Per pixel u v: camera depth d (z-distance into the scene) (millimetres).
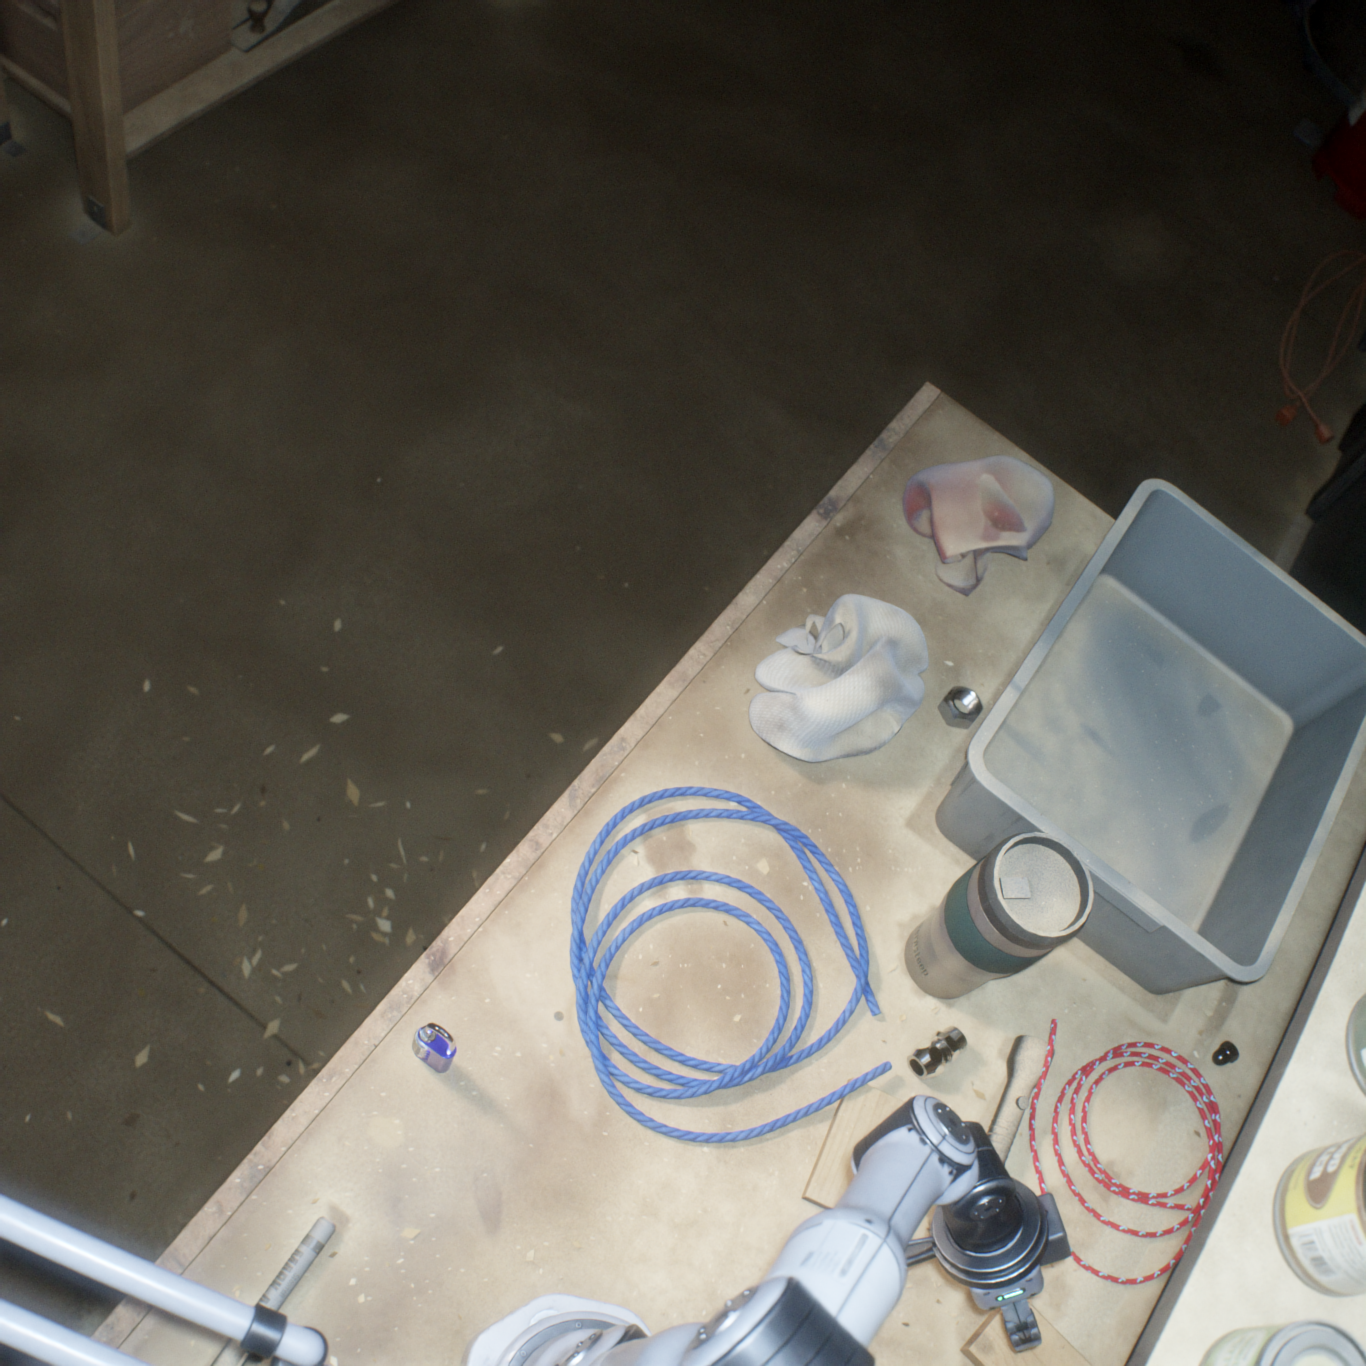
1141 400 2770
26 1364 1525
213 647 2017
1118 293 2909
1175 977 1115
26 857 1805
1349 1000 689
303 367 2283
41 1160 1638
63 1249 605
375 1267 915
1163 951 1096
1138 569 1335
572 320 2475
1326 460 2849
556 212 2590
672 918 1090
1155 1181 1086
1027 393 2688
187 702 1968
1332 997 687
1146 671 1320
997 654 1287
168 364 2219
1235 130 3359
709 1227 987
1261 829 1235
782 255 2688
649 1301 951
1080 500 1404
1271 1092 659
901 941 1131
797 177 2809
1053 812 1220
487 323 2424
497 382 2369
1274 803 1251
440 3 2801
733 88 2897
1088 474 2630
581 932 1051
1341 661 1267
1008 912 959
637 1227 974
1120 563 1343
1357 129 3207
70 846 1829
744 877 1122
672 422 2424
